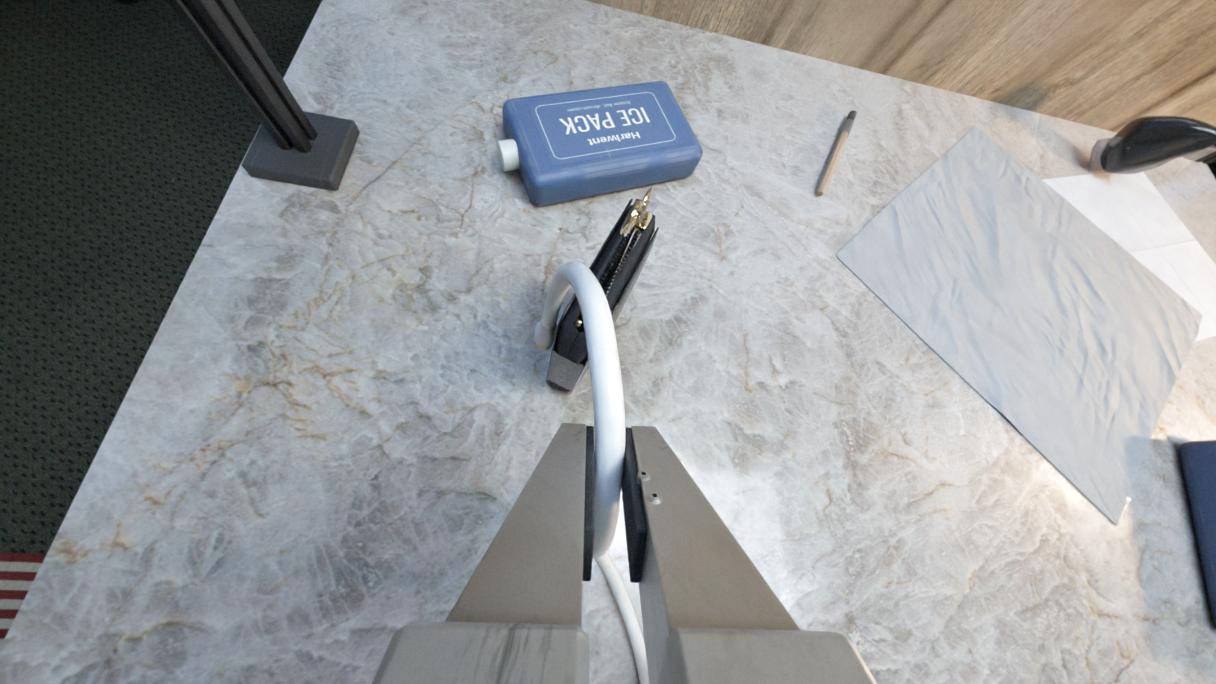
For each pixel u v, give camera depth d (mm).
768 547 251
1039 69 425
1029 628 263
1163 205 452
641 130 306
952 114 441
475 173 307
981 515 284
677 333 291
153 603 193
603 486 91
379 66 325
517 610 52
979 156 422
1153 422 340
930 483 286
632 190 328
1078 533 293
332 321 251
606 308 94
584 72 363
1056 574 279
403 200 288
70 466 768
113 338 853
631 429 97
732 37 418
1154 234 430
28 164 943
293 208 272
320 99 305
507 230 295
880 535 267
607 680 214
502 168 303
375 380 244
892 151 402
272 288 252
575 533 64
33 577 704
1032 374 334
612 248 166
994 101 462
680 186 338
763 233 336
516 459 243
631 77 372
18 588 696
